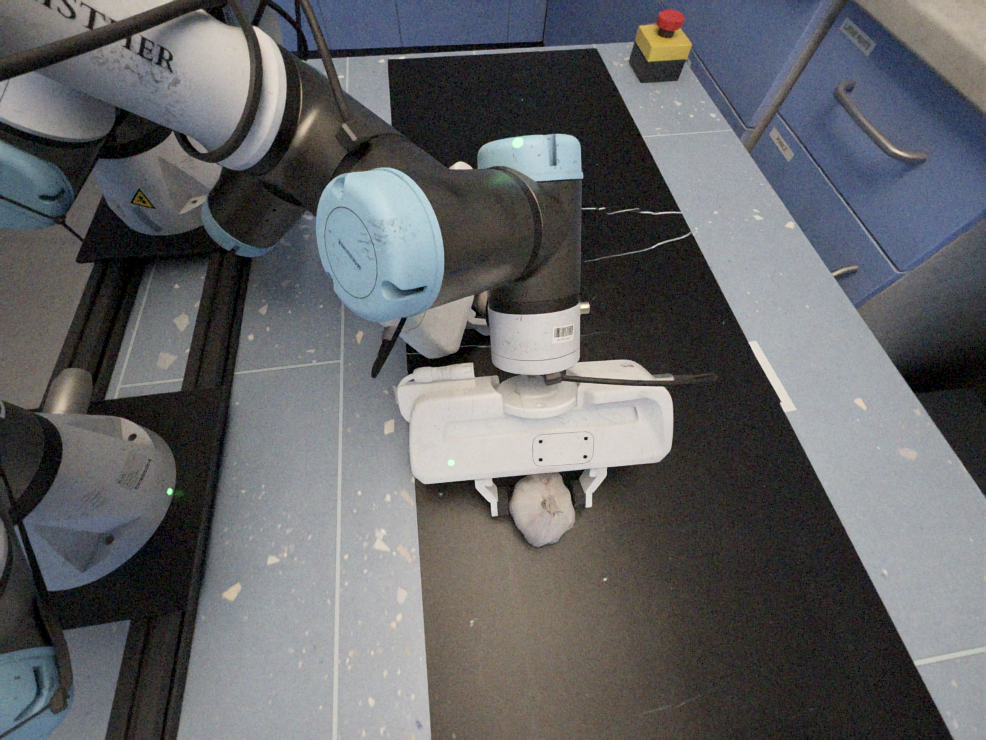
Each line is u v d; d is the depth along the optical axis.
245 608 0.324
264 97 0.177
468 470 0.308
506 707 0.298
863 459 0.392
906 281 0.552
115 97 0.153
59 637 0.169
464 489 0.369
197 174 0.441
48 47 0.114
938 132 0.475
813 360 0.442
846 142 0.582
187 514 0.322
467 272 0.183
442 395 0.289
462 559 0.343
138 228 0.452
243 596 0.328
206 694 0.299
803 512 0.366
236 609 0.324
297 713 0.295
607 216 0.536
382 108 0.638
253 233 0.348
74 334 0.403
